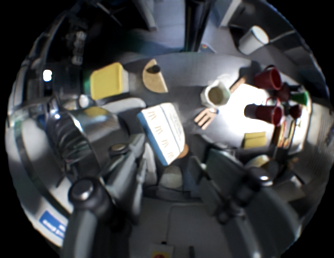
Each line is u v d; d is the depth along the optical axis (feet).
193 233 0.872
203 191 0.195
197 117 1.046
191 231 0.910
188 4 0.451
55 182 0.192
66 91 2.694
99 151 0.472
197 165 0.263
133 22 1.988
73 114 0.374
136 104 0.956
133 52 3.076
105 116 0.629
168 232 0.927
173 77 0.944
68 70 2.371
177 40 2.706
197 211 1.251
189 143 1.222
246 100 0.898
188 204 1.384
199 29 1.045
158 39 2.751
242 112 0.965
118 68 0.730
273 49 1.583
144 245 0.693
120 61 3.278
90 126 0.456
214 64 0.813
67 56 2.523
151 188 1.709
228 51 2.548
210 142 0.211
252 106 0.907
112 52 3.073
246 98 0.889
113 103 0.984
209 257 0.438
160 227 1.014
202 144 0.220
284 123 0.737
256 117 0.930
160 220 1.140
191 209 1.310
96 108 0.630
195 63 0.846
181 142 0.682
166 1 1.510
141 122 0.496
